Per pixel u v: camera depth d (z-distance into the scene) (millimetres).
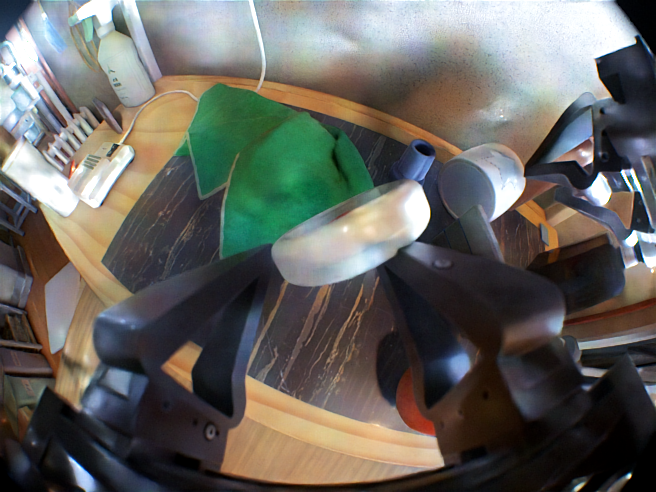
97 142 237
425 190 228
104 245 177
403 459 133
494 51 132
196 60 290
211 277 55
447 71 191
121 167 200
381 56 214
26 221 807
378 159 237
